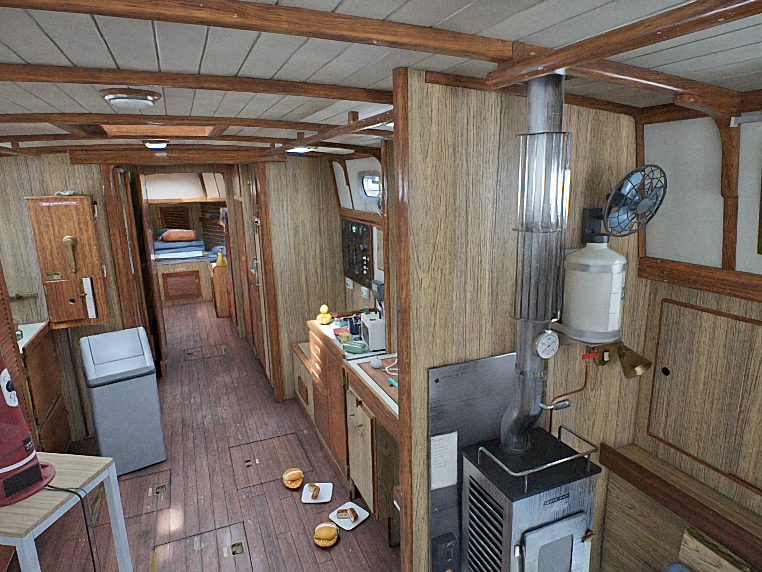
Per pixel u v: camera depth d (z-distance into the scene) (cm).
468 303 110.3
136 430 287.9
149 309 447.7
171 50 81.1
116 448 282.9
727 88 95.4
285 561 221.2
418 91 95.4
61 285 295.2
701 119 106.8
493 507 110.6
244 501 263.0
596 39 60.1
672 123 113.1
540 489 99.5
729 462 118.3
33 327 297.1
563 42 74.3
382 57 86.1
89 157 295.3
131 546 232.5
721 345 116.9
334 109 147.1
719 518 107.4
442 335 109.3
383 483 219.4
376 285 309.4
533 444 115.7
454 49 71.5
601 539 147.2
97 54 82.8
